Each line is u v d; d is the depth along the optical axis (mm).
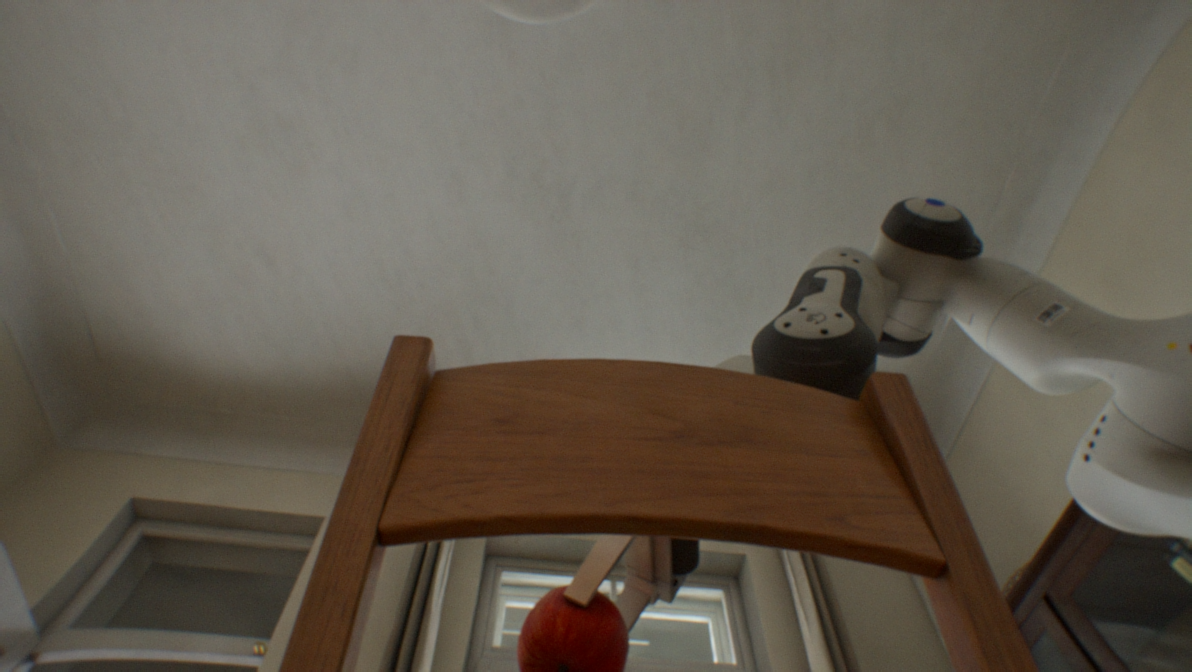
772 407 453
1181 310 2189
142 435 3434
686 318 3155
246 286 3072
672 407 434
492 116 2682
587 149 2748
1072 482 739
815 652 2690
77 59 2574
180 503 3155
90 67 2586
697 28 2516
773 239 2950
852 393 545
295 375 3324
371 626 2748
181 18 2494
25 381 3105
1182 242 2216
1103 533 1920
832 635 2717
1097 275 2521
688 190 2836
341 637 315
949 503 405
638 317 3153
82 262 3009
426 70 2593
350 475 383
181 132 2711
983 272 845
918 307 868
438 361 3281
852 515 381
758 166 2784
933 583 384
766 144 2738
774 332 568
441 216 2897
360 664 2605
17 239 2911
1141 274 2337
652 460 390
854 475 414
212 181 2817
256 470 3380
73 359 3250
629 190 2836
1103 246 2508
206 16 2490
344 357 3269
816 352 539
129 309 3133
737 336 3206
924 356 3263
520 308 3128
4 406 3022
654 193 2843
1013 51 2549
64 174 2802
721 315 3147
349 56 2566
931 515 399
